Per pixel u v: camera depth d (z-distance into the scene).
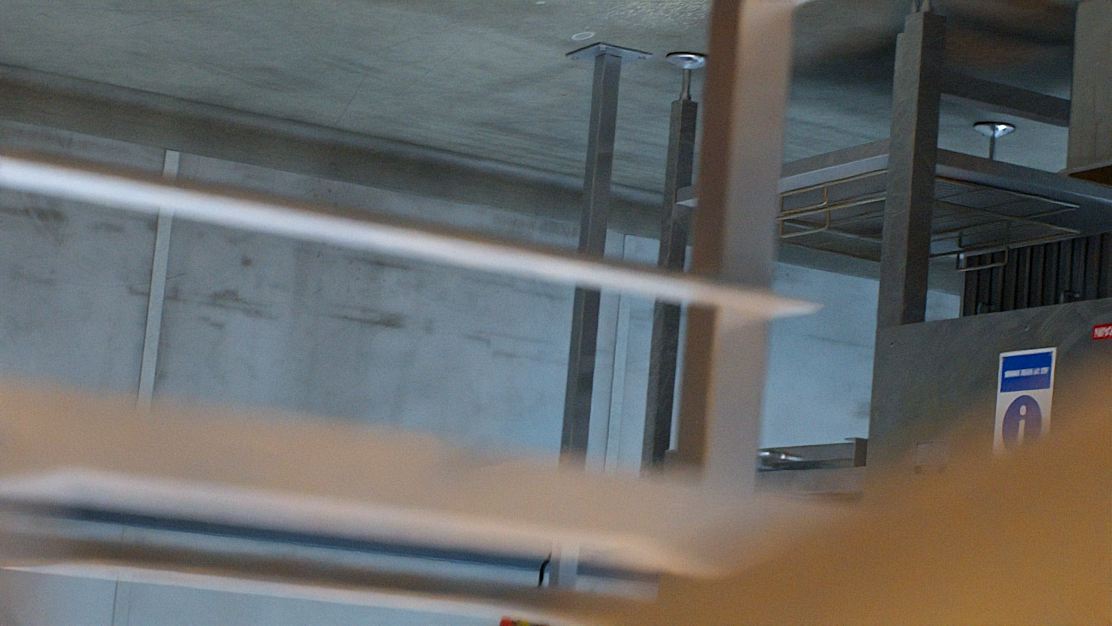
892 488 0.074
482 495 0.384
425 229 0.914
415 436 6.100
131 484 0.357
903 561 0.071
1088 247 4.833
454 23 4.948
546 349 6.289
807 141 5.709
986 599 0.069
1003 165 4.478
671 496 0.400
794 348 6.640
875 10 4.587
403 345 6.105
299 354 5.975
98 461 0.355
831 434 6.674
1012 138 5.499
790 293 6.648
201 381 5.853
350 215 0.900
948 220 4.903
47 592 5.642
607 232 6.399
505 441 6.215
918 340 4.085
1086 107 3.941
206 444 0.363
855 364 6.728
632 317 6.414
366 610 6.004
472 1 4.773
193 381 5.844
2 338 5.639
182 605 5.788
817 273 6.694
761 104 0.993
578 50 5.064
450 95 5.571
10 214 5.670
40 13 5.165
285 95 5.719
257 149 5.958
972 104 4.295
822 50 4.902
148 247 5.818
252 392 5.911
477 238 0.924
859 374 6.732
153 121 5.841
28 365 5.662
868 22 4.672
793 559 0.074
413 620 6.059
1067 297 4.885
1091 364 3.704
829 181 4.633
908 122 4.214
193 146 5.883
